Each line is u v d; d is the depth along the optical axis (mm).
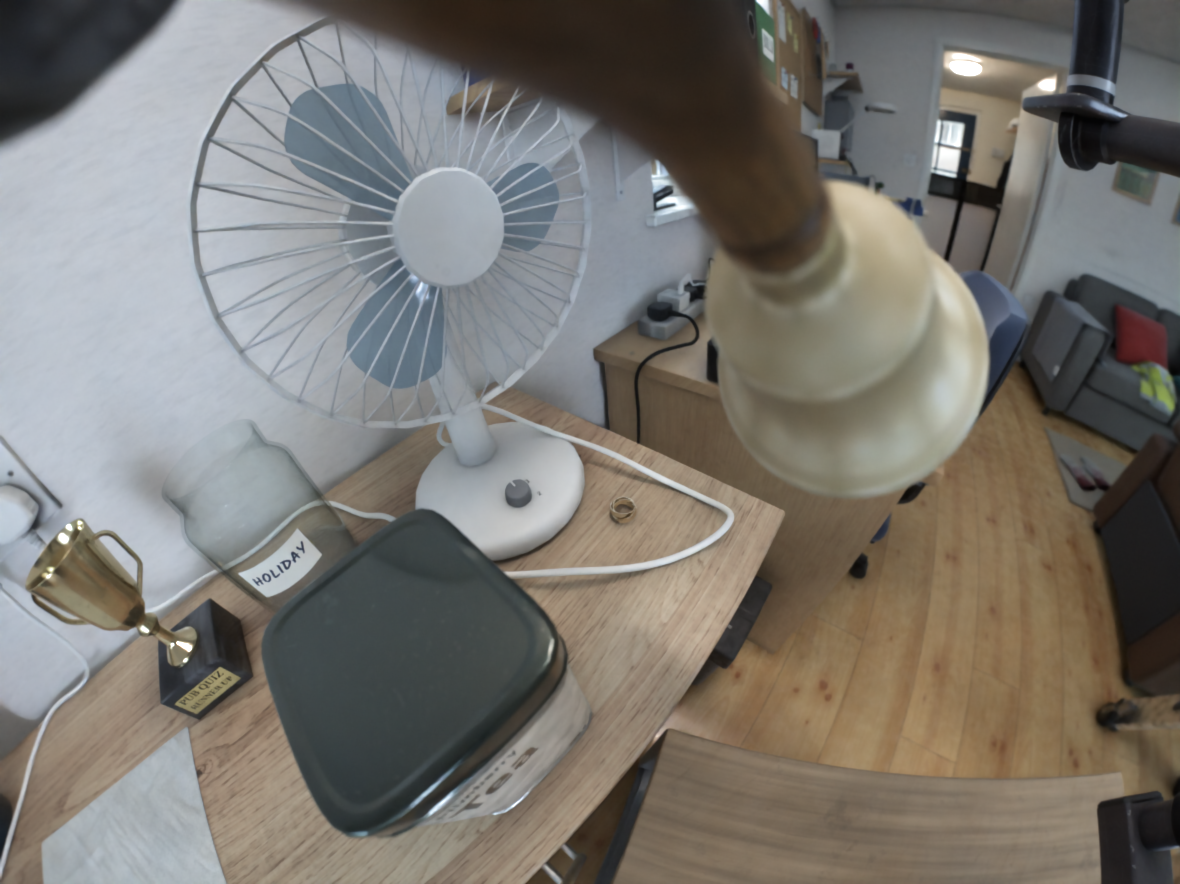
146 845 83
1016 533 827
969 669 598
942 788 150
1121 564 471
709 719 727
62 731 119
